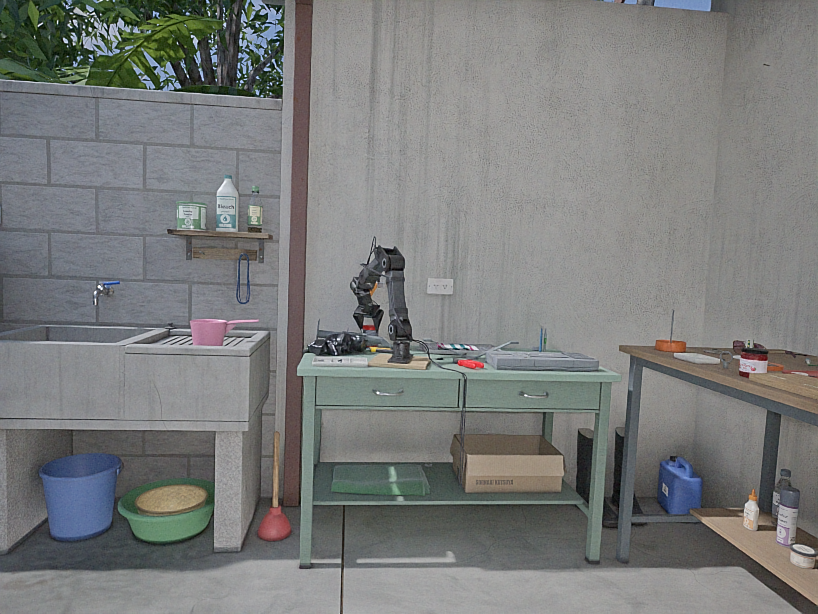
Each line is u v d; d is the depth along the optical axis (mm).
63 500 2126
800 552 1791
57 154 2420
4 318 2453
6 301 2449
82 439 2528
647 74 2654
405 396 2027
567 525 2476
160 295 2512
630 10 2620
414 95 2552
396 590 1925
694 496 2539
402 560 2124
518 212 2645
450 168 2596
